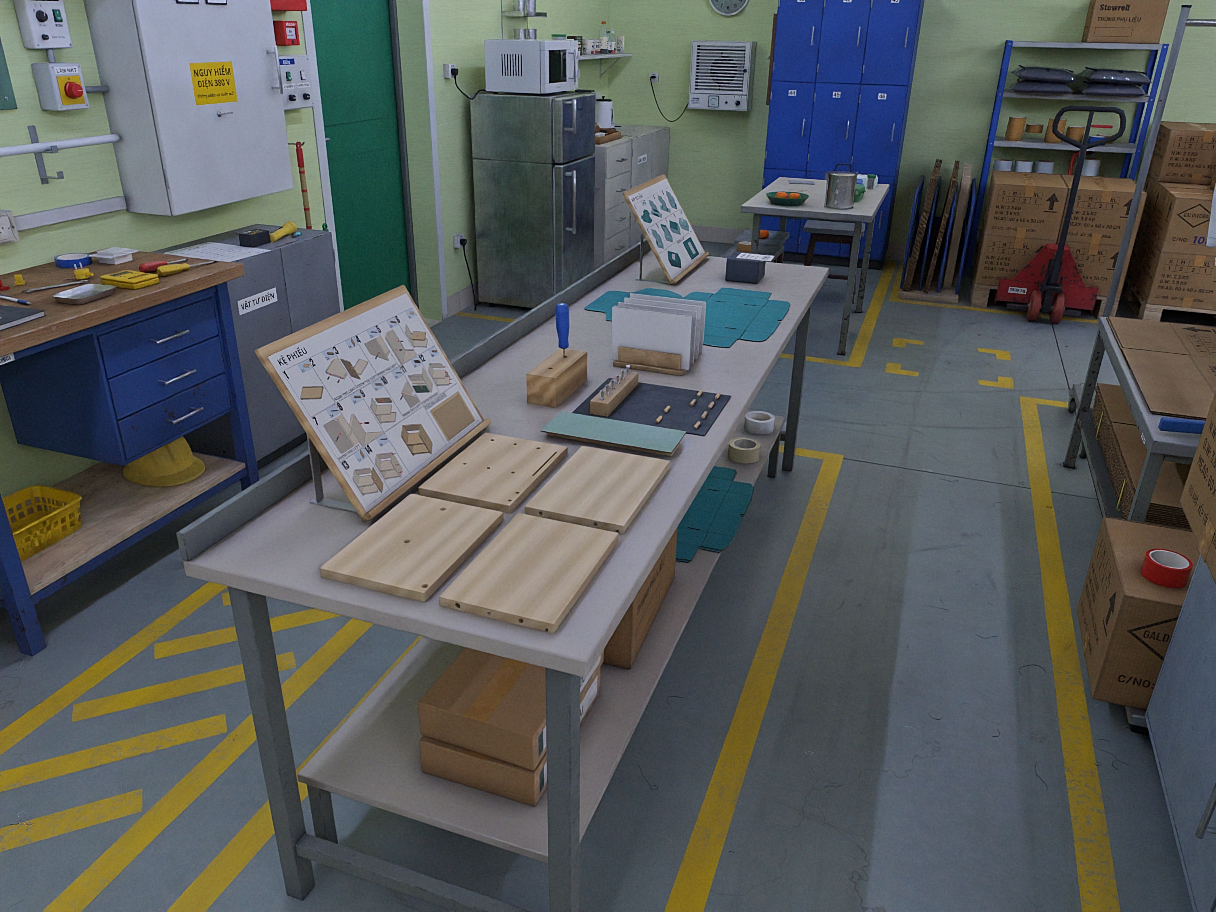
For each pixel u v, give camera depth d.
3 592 2.340
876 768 2.095
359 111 4.450
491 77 4.879
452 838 1.897
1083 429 3.338
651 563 1.453
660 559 2.161
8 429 2.795
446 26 4.744
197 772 2.051
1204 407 2.518
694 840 1.901
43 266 2.782
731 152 6.890
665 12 6.661
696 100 6.666
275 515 1.547
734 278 3.012
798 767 2.094
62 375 2.547
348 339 1.636
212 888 1.778
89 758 2.085
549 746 1.350
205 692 2.296
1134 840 1.919
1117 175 6.073
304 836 1.711
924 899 1.781
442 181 4.955
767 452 3.081
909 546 2.999
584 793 1.701
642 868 1.836
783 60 6.094
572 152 5.011
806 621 2.610
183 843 1.875
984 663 2.449
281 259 3.309
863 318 5.360
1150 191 5.616
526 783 1.650
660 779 2.054
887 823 1.950
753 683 2.359
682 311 2.190
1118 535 2.317
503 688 1.724
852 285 4.592
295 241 3.387
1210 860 1.596
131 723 2.191
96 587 2.711
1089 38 5.552
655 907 1.755
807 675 2.392
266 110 3.324
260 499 1.547
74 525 2.643
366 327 1.688
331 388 1.558
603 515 1.532
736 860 1.857
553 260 5.165
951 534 3.074
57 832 1.895
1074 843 1.909
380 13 4.487
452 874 1.816
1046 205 5.270
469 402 1.868
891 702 2.301
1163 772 1.910
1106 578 2.254
